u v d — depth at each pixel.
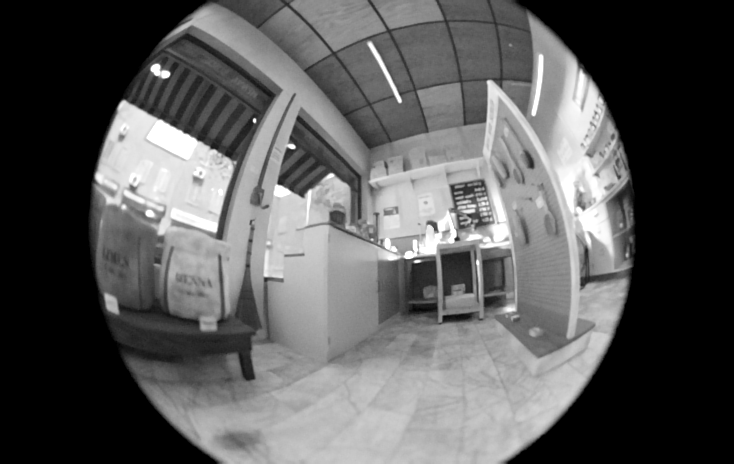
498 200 2.299
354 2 0.728
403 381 0.572
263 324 1.060
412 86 2.159
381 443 0.196
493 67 1.318
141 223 0.236
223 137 2.170
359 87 2.231
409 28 1.116
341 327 0.956
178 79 0.678
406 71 1.884
